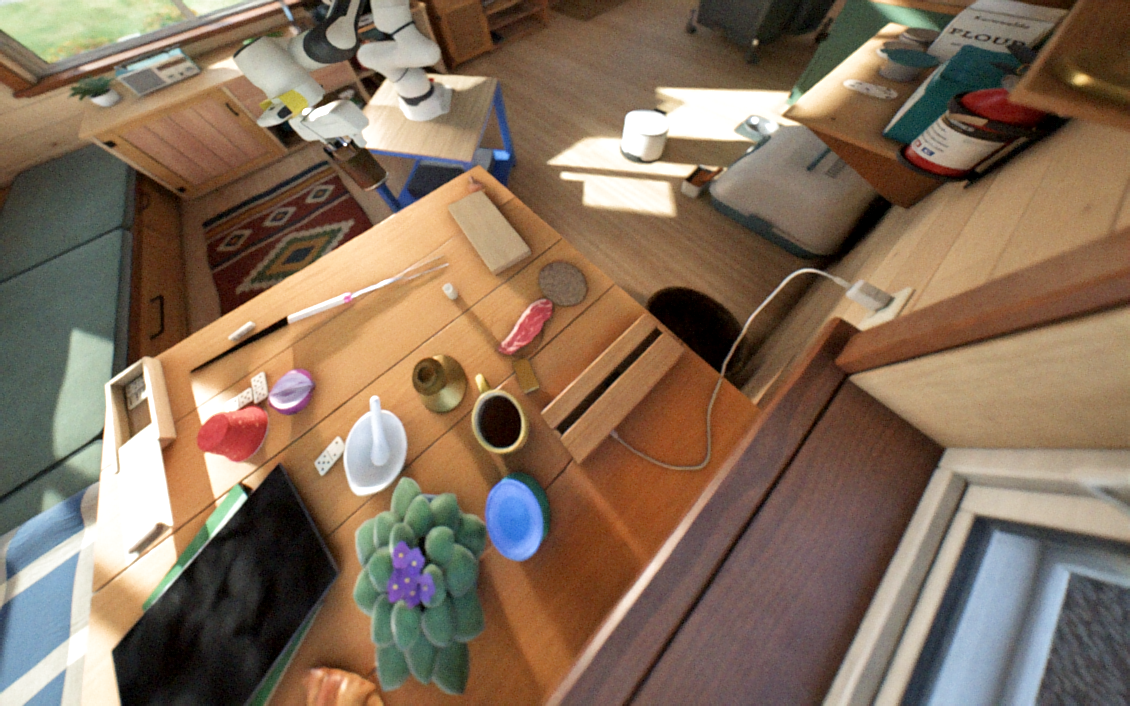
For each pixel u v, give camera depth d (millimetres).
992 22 979
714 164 1729
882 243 925
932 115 833
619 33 2794
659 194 1645
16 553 753
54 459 893
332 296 872
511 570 518
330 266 935
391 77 1198
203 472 652
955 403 396
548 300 785
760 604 379
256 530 573
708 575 398
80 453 895
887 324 472
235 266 1668
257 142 2023
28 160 1864
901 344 413
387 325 802
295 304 870
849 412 480
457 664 420
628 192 1677
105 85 1658
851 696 324
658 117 1713
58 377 1038
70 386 1013
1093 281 259
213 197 2043
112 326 1140
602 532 533
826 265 1317
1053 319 289
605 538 528
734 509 431
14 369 1075
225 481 638
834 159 1287
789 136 1401
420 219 1008
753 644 363
